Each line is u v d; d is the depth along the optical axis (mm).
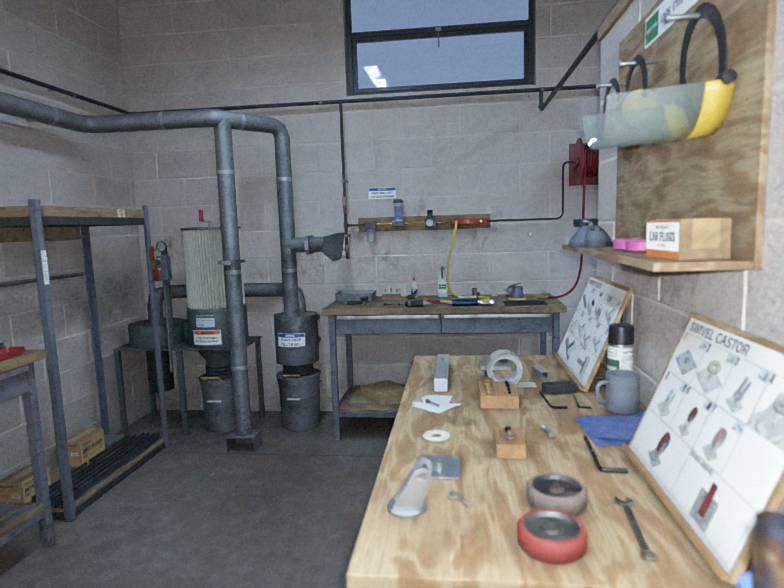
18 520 2269
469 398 1534
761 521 475
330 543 2415
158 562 2316
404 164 3841
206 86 3932
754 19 880
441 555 813
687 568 765
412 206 3874
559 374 1744
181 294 4031
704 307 1103
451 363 1923
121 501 2854
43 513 2400
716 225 930
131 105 4016
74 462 3150
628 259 1042
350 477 3044
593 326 1684
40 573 2266
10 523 2248
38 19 3177
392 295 3757
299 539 2453
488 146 3759
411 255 3921
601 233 1458
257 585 2146
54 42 3302
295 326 3650
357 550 832
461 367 1866
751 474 759
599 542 833
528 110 3697
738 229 941
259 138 3938
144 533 2543
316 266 4013
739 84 930
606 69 1786
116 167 3885
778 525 473
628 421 1305
